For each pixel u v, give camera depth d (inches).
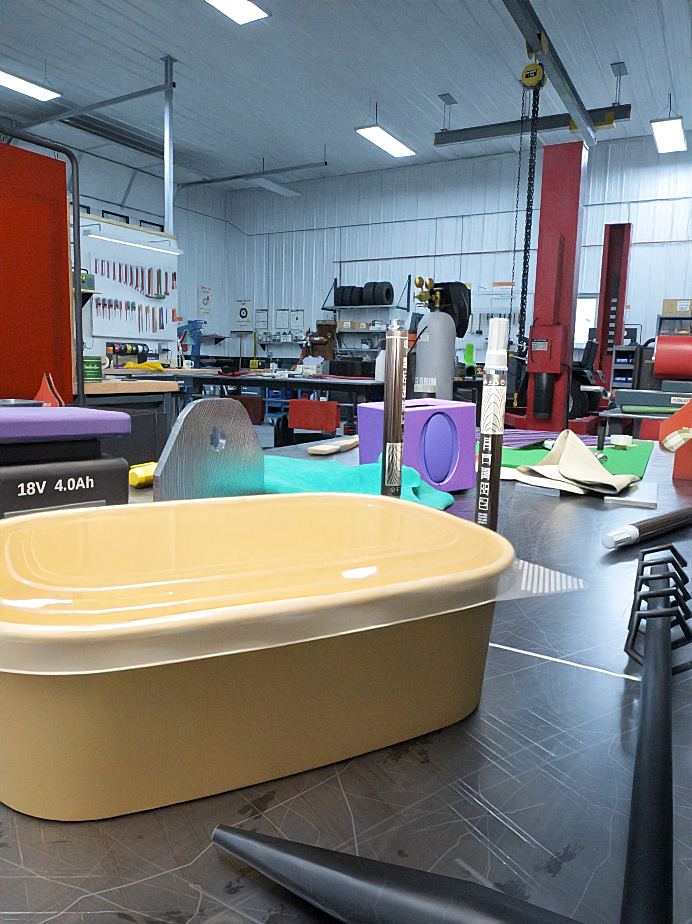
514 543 15.78
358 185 442.08
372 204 439.36
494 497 14.01
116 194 402.89
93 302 254.16
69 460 16.37
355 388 150.97
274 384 162.58
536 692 8.52
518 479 23.08
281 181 467.25
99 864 5.36
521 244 392.65
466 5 229.71
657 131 301.42
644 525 16.06
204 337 493.79
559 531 17.06
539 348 201.24
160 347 285.90
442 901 4.45
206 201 480.35
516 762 6.97
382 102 320.60
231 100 322.81
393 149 342.52
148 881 5.21
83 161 371.71
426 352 149.12
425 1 228.08
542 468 23.52
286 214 475.11
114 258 260.52
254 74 292.07
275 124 354.98
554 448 24.25
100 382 106.46
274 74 291.82
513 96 307.72
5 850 5.47
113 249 260.54
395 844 5.72
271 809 6.13
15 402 70.73
